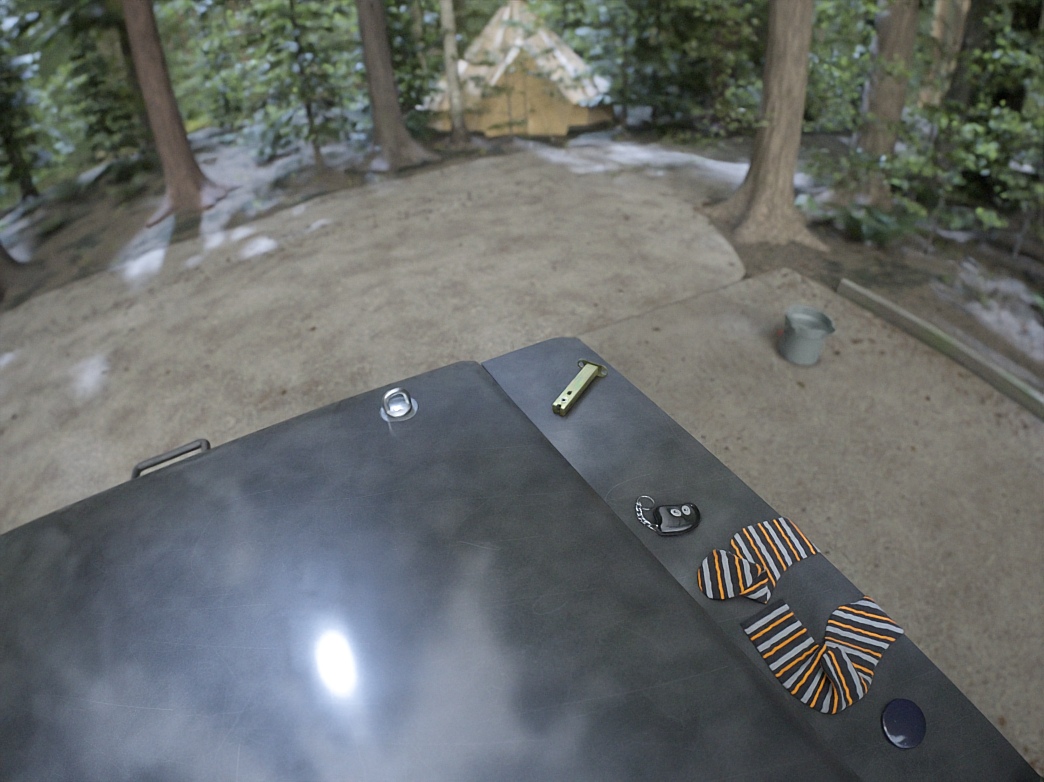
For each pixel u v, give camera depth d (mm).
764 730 318
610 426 727
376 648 394
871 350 2647
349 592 443
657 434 709
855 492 1829
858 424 2150
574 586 453
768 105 3588
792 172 3880
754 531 561
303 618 416
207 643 387
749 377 2480
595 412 753
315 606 428
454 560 485
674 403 2343
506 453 618
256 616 416
